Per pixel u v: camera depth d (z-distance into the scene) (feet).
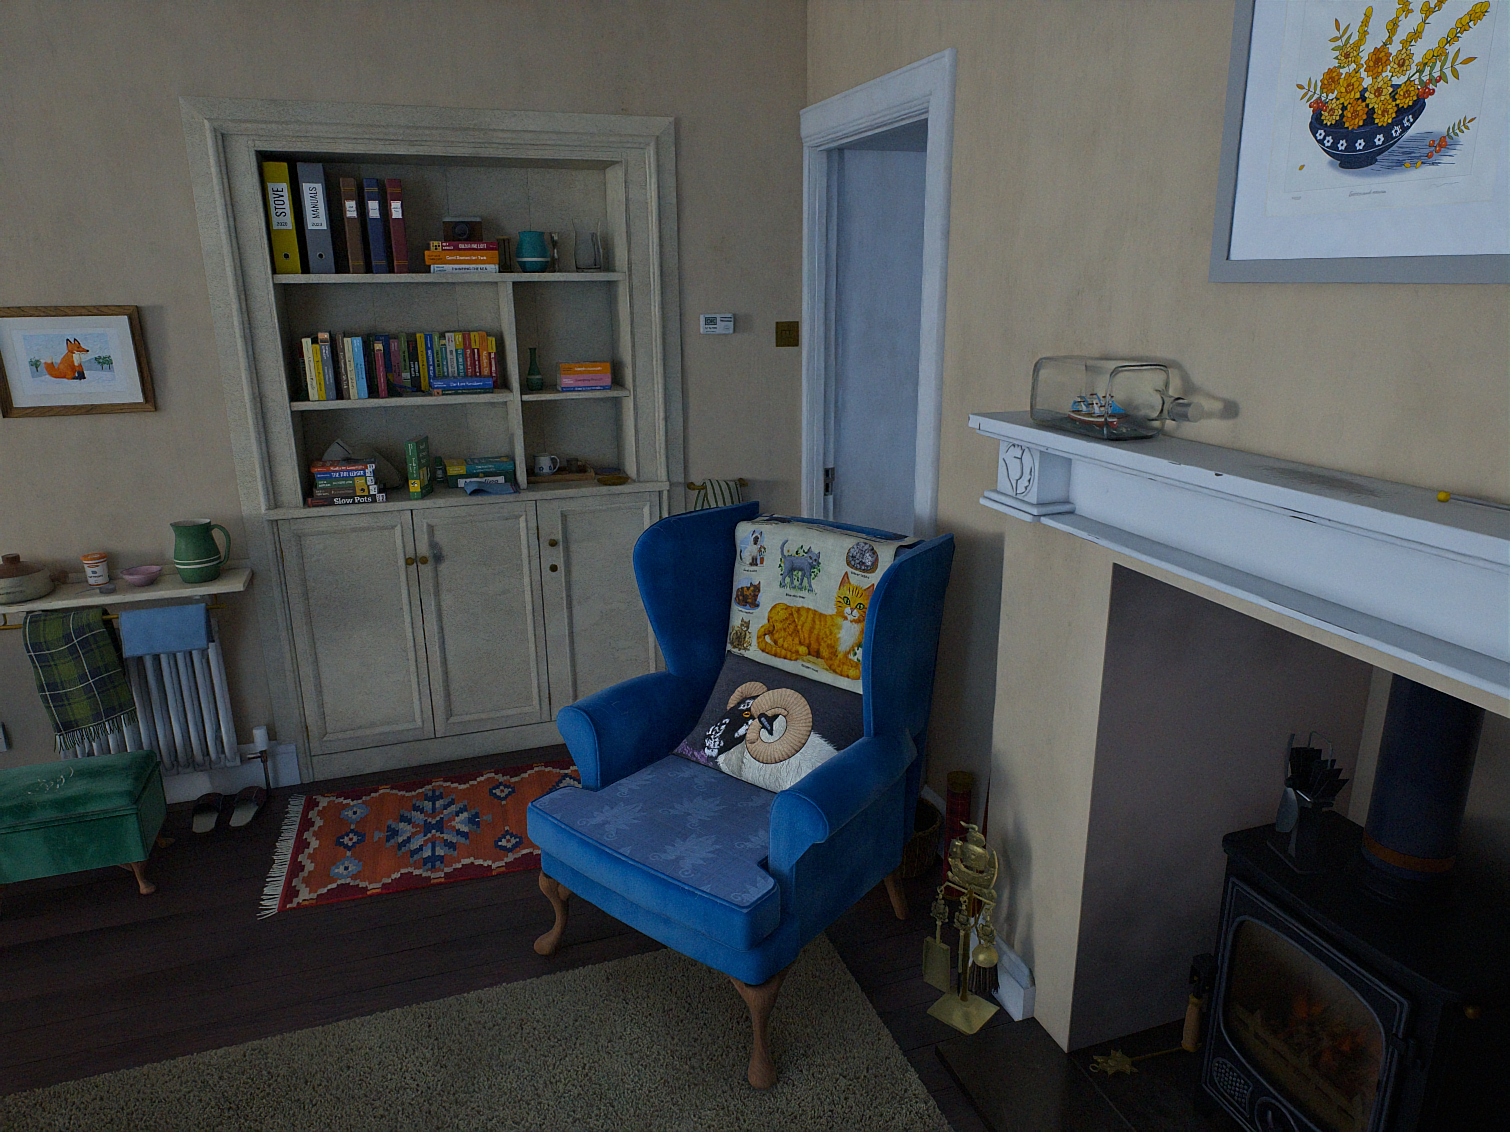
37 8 9.083
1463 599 4.049
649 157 11.099
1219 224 5.157
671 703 8.964
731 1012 7.892
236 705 11.217
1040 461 6.304
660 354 11.685
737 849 7.424
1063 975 7.326
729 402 12.197
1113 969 7.320
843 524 8.991
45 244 9.554
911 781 8.574
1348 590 4.551
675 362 11.809
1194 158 5.382
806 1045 7.550
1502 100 3.822
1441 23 4.004
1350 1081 6.043
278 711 11.345
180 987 8.277
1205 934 7.553
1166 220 5.620
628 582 12.302
